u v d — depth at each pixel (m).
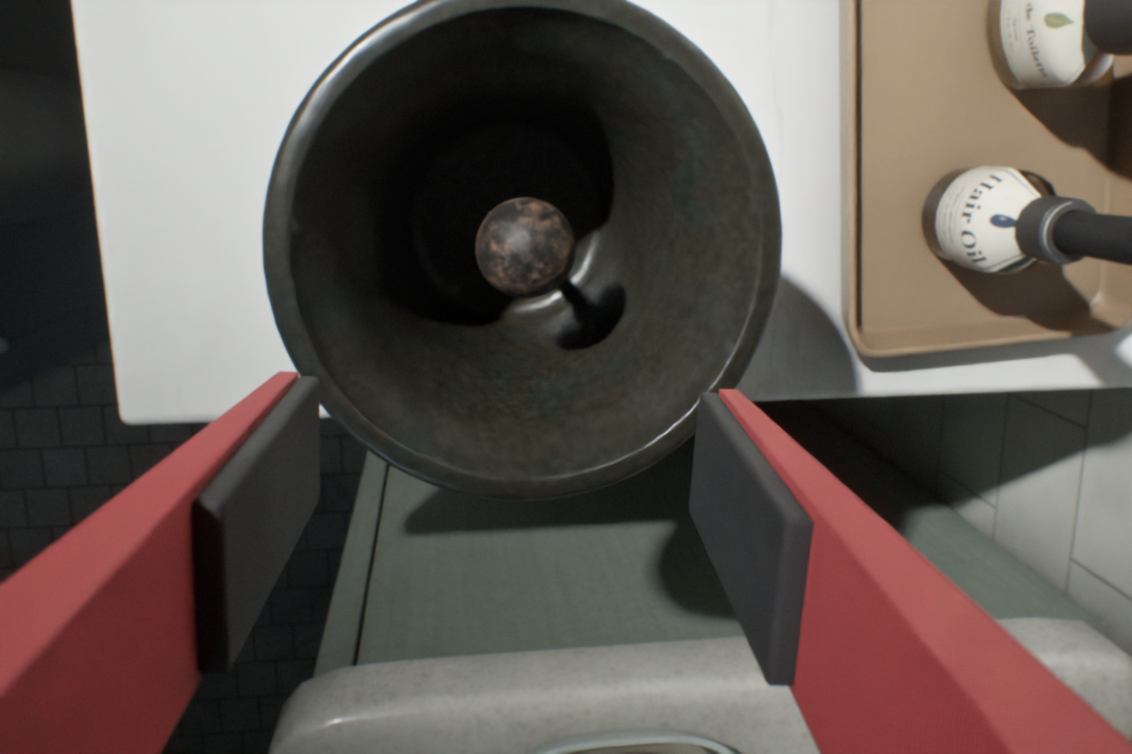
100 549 0.053
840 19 0.356
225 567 0.064
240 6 0.334
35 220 1.131
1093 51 0.322
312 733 0.413
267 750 1.340
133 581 0.053
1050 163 0.380
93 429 1.208
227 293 0.356
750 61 0.360
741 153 0.236
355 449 1.257
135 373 0.358
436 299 0.316
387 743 0.418
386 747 0.418
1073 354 0.405
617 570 0.569
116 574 0.051
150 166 0.342
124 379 0.358
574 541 0.610
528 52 0.236
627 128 0.260
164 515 0.058
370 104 0.230
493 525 0.635
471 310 0.326
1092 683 0.458
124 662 0.052
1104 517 0.516
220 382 0.363
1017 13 0.341
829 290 0.385
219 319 0.357
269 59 0.339
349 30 0.340
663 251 0.273
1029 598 0.533
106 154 0.339
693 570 0.569
